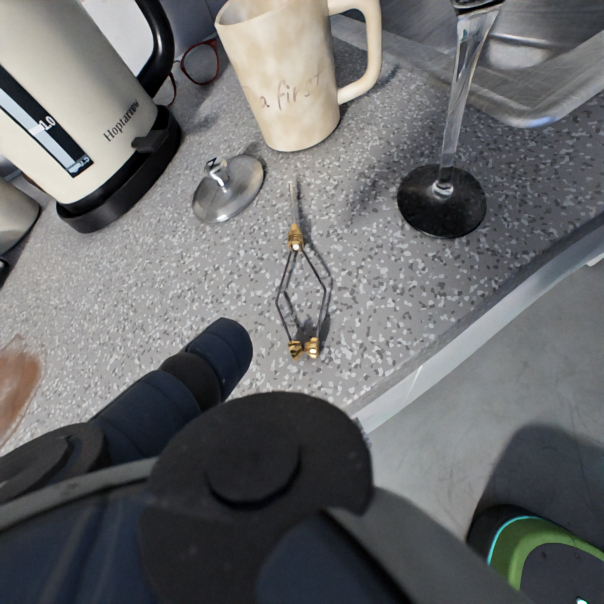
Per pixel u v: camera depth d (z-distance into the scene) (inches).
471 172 6.51
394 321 5.57
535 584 19.50
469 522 28.87
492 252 5.50
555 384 31.87
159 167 10.63
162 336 7.15
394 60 9.56
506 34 18.57
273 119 7.72
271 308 6.52
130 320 7.79
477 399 34.14
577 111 6.36
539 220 5.46
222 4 16.79
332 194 7.48
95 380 7.26
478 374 35.37
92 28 8.44
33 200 13.88
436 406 35.50
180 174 10.35
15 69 7.18
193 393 2.33
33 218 13.34
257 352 6.16
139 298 8.06
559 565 19.59
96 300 8.76
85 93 8.13
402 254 6.13
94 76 8.25
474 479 30.47
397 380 6.08
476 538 25.88
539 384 32.40
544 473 28.75
